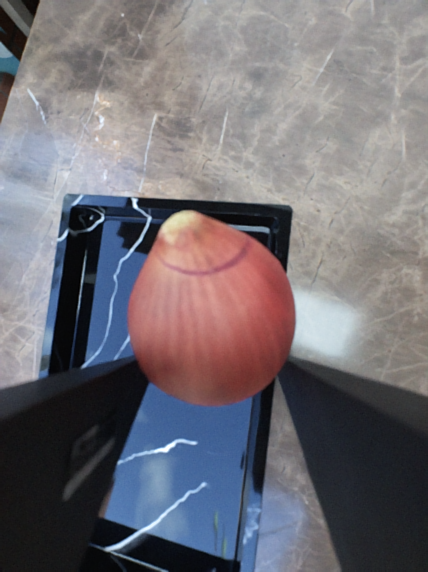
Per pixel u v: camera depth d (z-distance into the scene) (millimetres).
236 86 143
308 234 130
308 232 130
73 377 50
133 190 151
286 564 123
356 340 123
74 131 162
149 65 154
